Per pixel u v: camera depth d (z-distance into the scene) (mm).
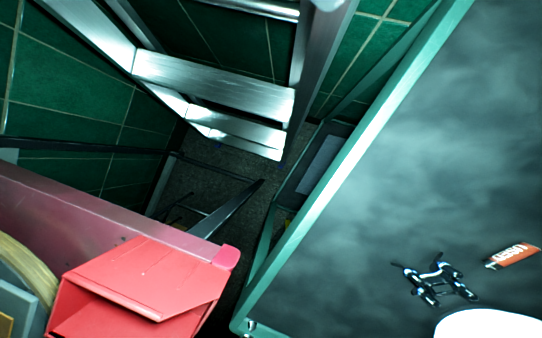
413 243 162
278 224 1007
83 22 239
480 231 151
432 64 136
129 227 198
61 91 438
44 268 202
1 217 232
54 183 239
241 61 471
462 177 146
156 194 961
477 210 148
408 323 176
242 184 1004
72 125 498
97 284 127
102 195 721
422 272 165
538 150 134
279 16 180
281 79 502
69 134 503
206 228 262
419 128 145
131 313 178
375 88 397
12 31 331
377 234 166
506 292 155
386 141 151
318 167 671
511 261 141
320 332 196
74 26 233
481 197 146
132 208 942
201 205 1075
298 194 753
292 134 363
